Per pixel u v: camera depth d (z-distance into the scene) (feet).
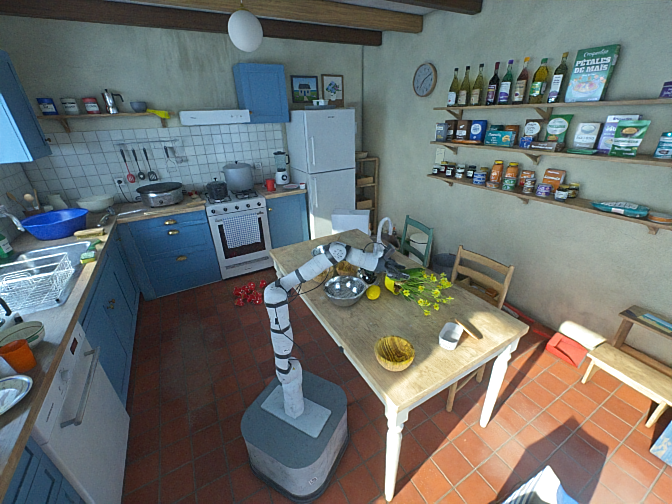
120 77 8.568
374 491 4.622
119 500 4.271
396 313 4.764
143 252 8.882
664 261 5.618
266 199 10.191
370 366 3.795
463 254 6.044
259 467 4.685
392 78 10.772
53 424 3.247
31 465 2.845
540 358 6.938
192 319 8.683
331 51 11.251
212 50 9.411
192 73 9.373
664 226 4.954
